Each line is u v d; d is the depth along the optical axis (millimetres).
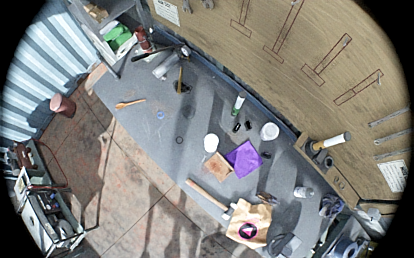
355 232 1016
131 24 1401
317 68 532
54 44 1398
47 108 1910
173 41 1271
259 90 957
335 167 848
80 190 1884
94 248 1704
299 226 980
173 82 1204
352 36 325
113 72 1126
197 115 1151
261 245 912
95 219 1804
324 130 749
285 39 547
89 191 1886
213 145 905
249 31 649
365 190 722
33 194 1302
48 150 1997
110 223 1802
